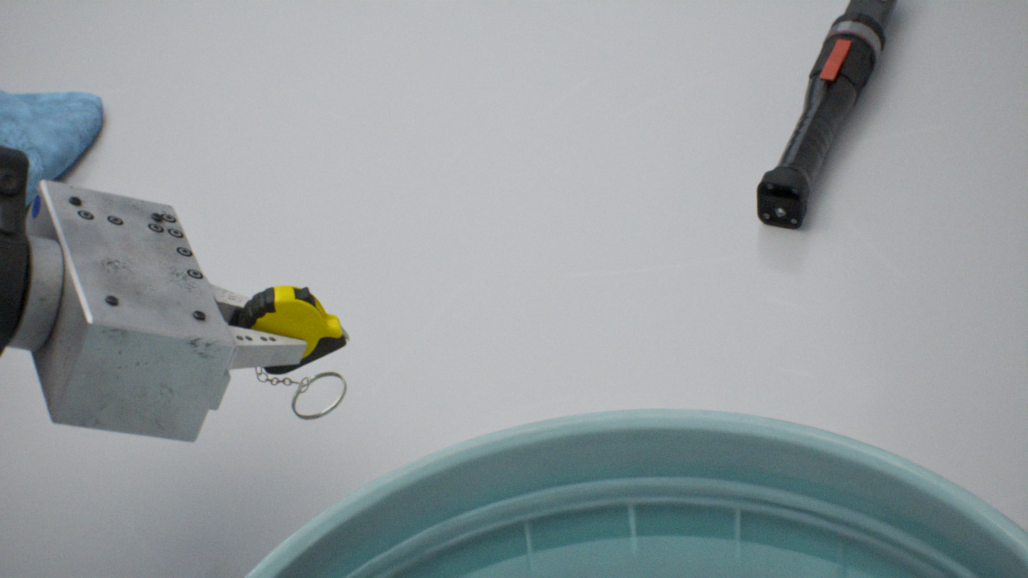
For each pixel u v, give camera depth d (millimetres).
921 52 1304
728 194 1211
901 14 1339
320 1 1412
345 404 1102
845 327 1114
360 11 1398
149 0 1432
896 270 1146
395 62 1347
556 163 1249
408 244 1201
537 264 1177
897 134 1241
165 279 929
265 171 1268
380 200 1236
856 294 1134
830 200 1199
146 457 1084
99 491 1068
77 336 876
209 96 1336
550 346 1123
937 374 1080
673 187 1221
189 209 1245
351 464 1067
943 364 1086
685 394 1085
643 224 1197
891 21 1334
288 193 1249
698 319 1129
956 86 1273
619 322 1133
